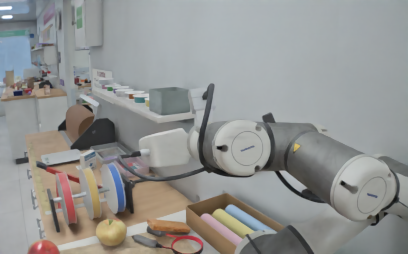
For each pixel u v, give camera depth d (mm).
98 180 1326
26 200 2771
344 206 252
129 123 1635
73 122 1856
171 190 1249
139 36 1373
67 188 894
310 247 396
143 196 1193
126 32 1507
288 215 752
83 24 1788
